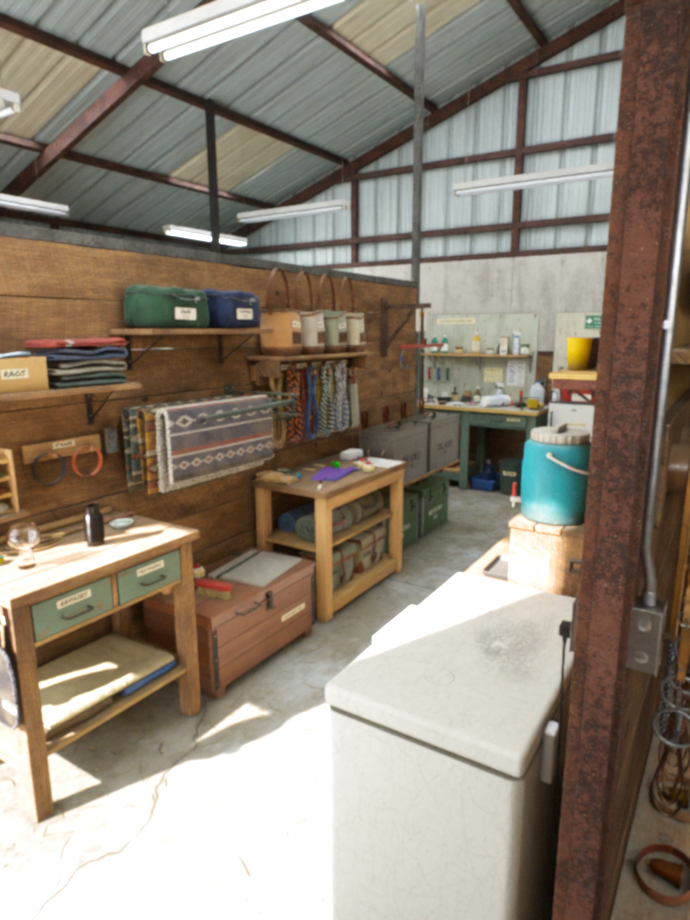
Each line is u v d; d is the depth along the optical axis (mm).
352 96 6033
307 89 5699
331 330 3820
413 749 1372
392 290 4920
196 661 2717
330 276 3904
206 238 7094
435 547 4846
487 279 6642
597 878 1099
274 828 2117
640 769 1611
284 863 1978
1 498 2328
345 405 4157
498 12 5395
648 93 839
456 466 6802
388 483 4060
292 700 2849
